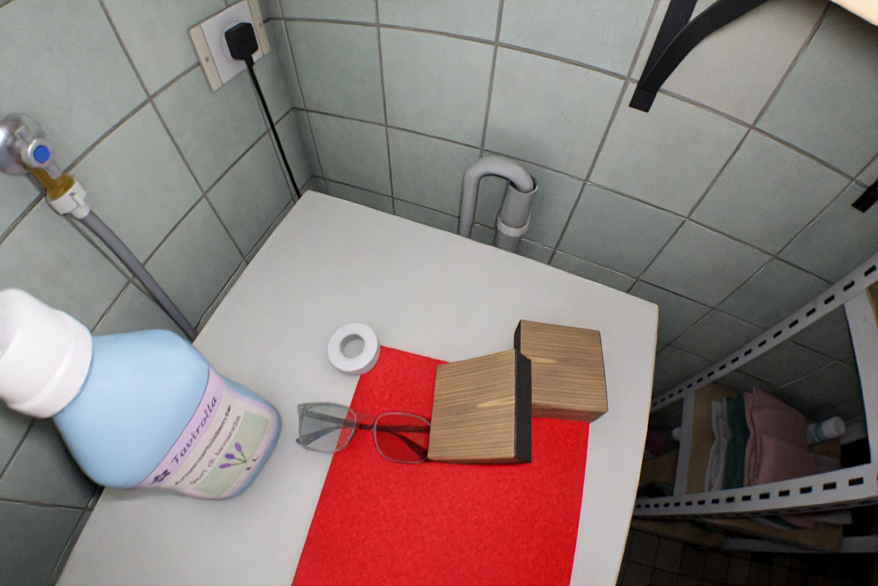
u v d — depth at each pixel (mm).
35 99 211
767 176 330
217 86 393
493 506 304
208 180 446
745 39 243
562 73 358
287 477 319
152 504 295
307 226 480
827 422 536
